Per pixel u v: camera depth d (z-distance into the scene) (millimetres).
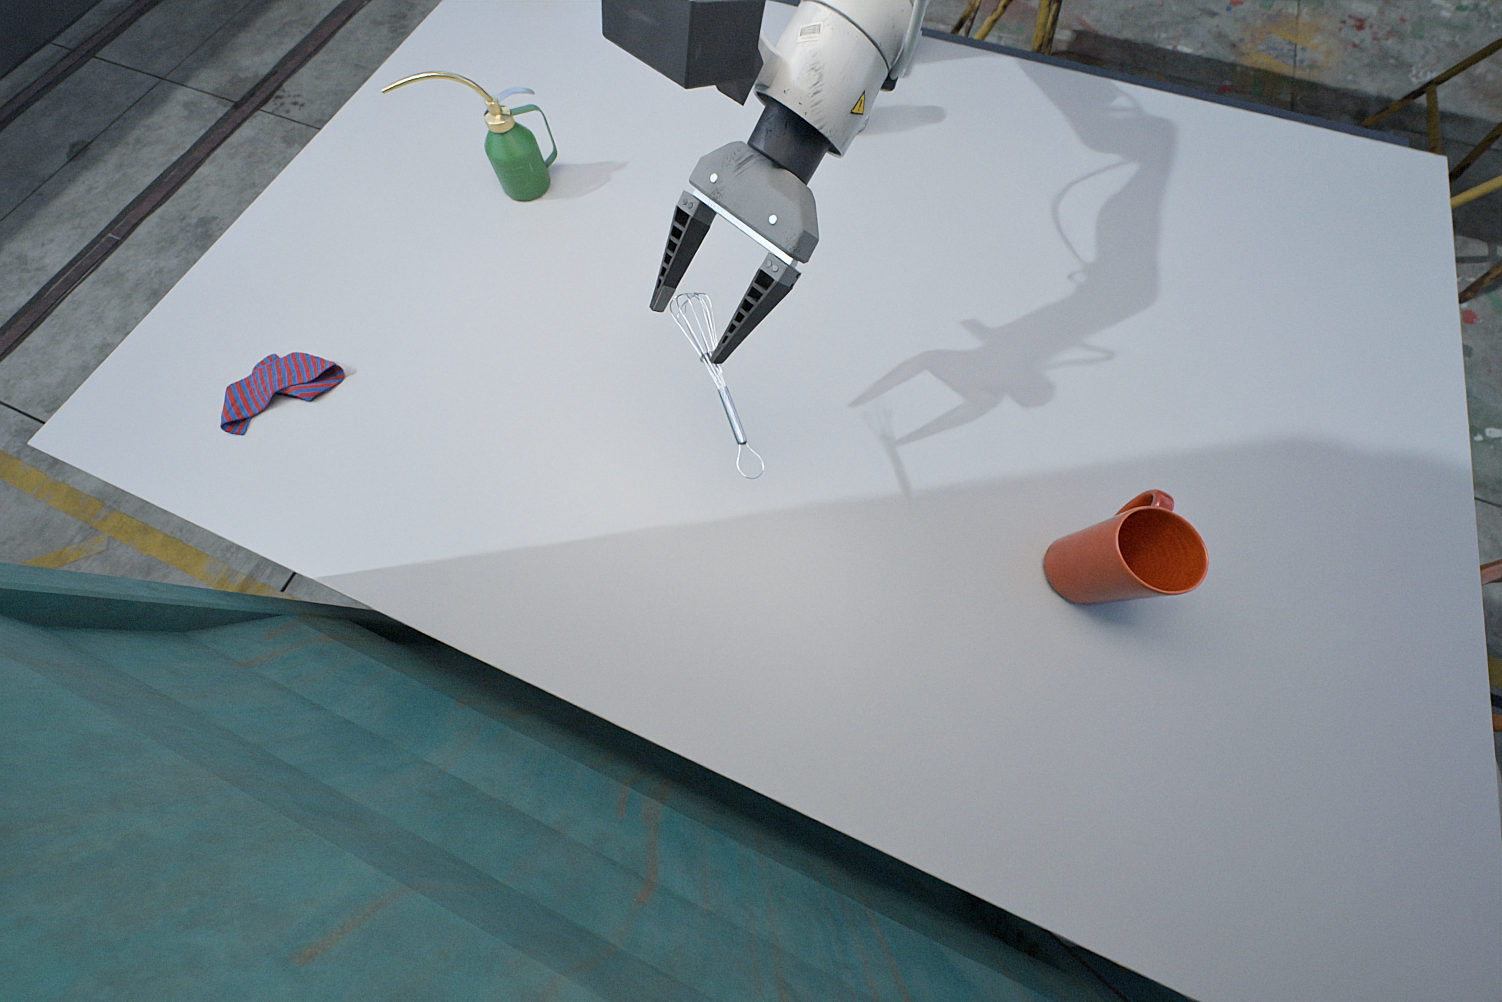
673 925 384
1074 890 484
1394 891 479
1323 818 499
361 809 350
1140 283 719
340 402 679
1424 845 490
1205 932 471
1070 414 652
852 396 667
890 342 694
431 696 574
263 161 2027
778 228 342
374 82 896
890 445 642
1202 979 460
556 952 272
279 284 748
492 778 483
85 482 1571
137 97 2173
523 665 562
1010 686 545
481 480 637
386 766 430
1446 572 576
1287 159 792
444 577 597
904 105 850
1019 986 485
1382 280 712
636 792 548
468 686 663
